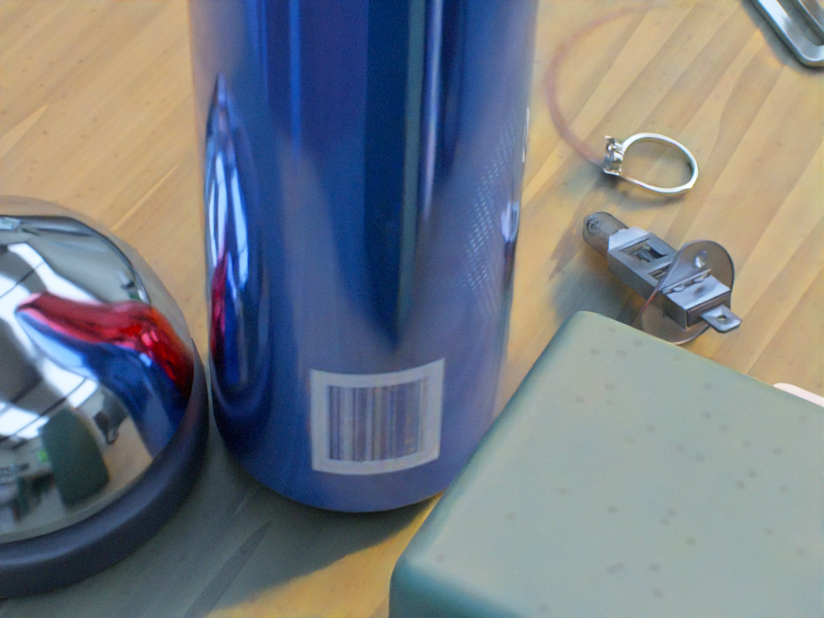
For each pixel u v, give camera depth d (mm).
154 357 366
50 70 474
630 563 241
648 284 411
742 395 261
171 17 489
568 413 258
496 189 329
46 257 362
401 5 288
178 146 456
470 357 355
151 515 370
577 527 245
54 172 449
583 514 246
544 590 238
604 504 248
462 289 339
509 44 307
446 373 353
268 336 345
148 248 433
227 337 356
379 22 289
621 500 248
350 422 355
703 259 409
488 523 245
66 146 455
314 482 369
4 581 360
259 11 293
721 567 241
